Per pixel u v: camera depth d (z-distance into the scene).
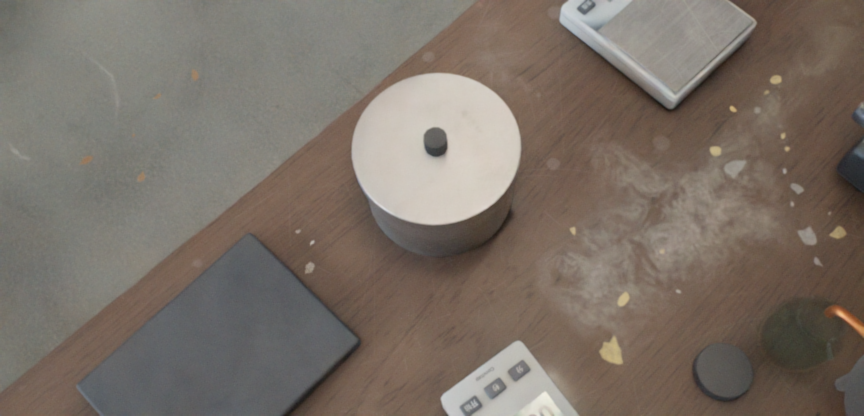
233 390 0.642
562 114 0.735
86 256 1.566
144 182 1.618
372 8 1.747
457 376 0.653
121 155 1.641
